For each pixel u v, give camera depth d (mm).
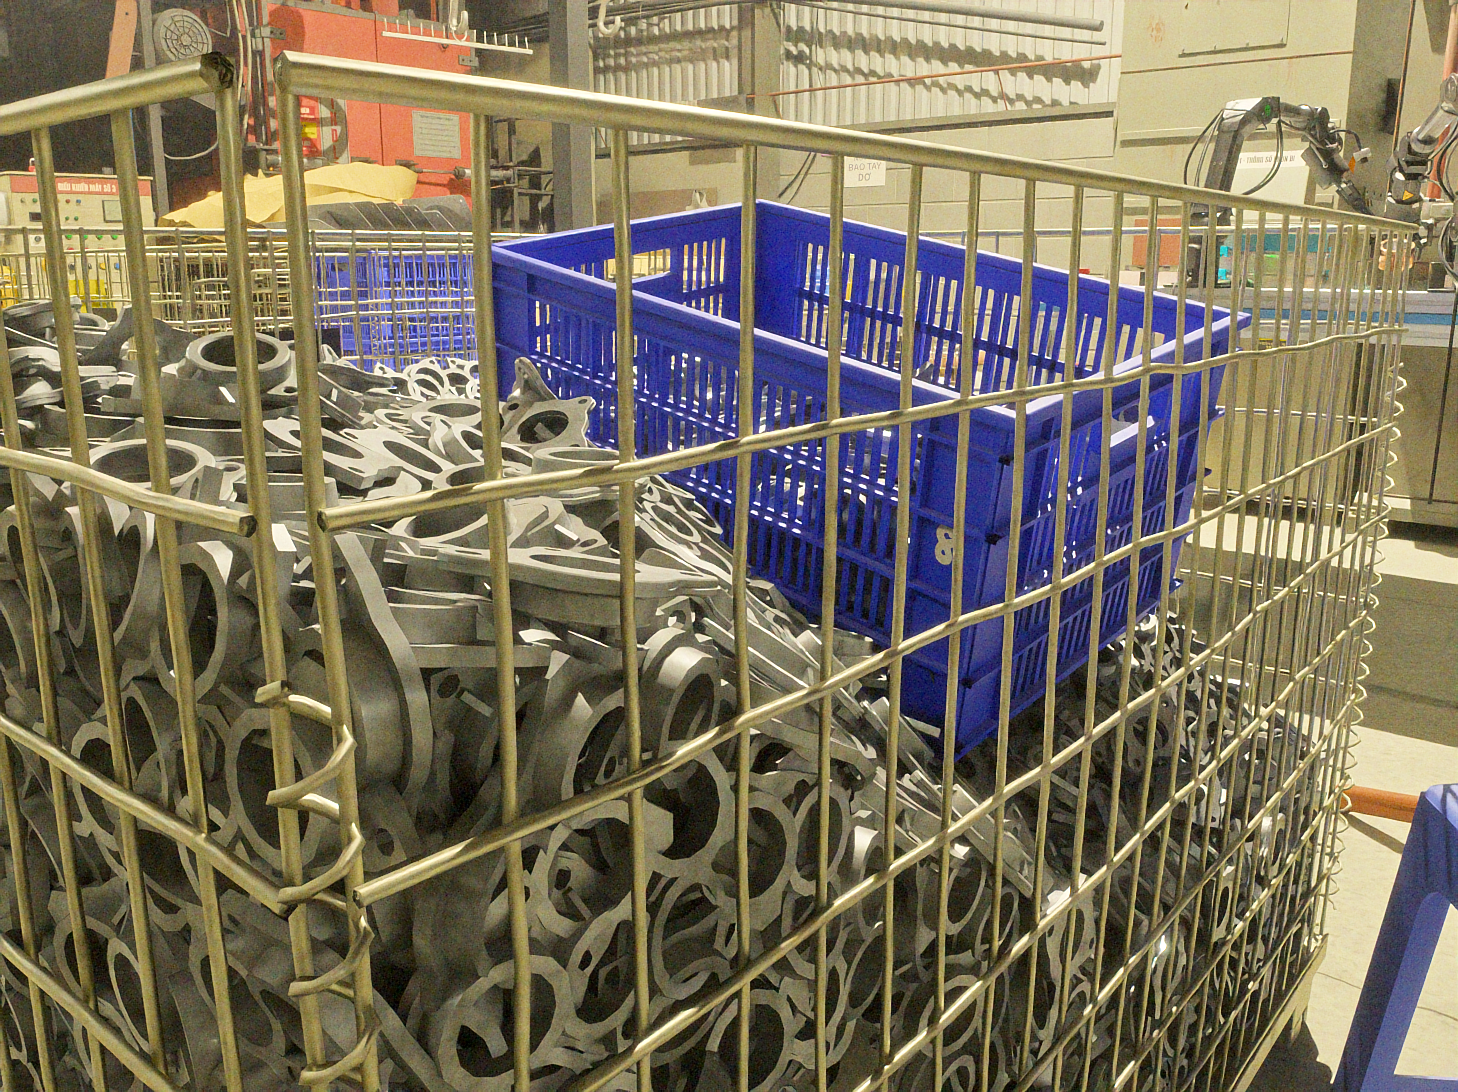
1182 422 1074
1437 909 970
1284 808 1174
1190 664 738
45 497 415
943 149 430
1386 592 3168
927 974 601
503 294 1175
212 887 321
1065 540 968
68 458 472
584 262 1253
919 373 1275
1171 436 674
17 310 806
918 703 965
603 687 374
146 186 5486
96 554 330
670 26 8135
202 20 7045
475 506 488
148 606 359
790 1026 484
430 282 4150
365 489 545
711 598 515
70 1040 545
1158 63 4534
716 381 1008
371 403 833
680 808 445
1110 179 547
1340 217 872
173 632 303
